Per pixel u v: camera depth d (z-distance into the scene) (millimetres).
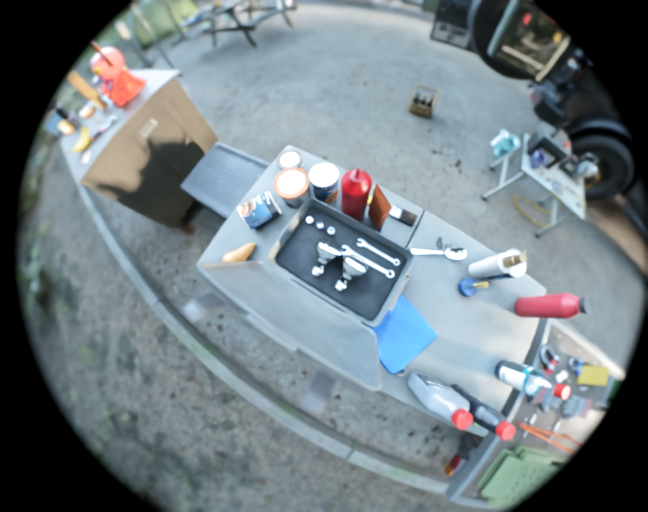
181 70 2397
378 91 1845
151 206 1034
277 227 650
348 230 604
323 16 2670
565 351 573
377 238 585
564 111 950
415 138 1640
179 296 1351
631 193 852
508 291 554
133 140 734
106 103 734
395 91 1842
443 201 1460
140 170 857
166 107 790
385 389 503
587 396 482
